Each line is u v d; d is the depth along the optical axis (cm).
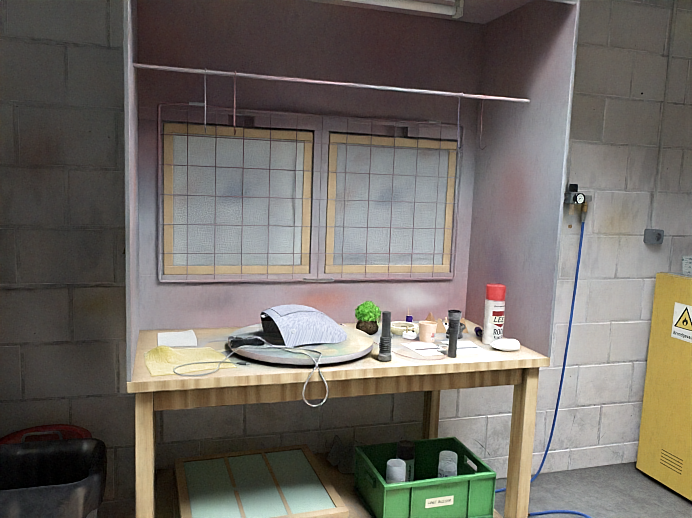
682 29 276.0
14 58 198.4
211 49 192.7
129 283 144.3
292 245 210.1
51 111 203.7
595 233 277.4
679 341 264.9
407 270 224.1
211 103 194.9
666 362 271.8
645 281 289.2
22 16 197.5
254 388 162.2
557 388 282.2
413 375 176.1
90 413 220.7
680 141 284.1
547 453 285.5
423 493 190.9
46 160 205.2
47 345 213.2
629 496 267.3
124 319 219.8
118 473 226.7
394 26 209.6
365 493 206.0
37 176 205.1
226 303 205.1
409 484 187.7
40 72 201.2
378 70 210.0
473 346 192.9
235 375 155.4
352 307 219.0
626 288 286.3
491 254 214.6
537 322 188.4
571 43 172.5
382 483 187.2
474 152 225.3
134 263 163.9
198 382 152.5
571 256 274.5
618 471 291.2
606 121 270.4
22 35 198.2
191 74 191.9
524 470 189.7
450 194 225.2
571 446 289.2
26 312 209.8
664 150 282.1
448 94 183.2
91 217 211.9
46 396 215.4
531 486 273.1
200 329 201.9
